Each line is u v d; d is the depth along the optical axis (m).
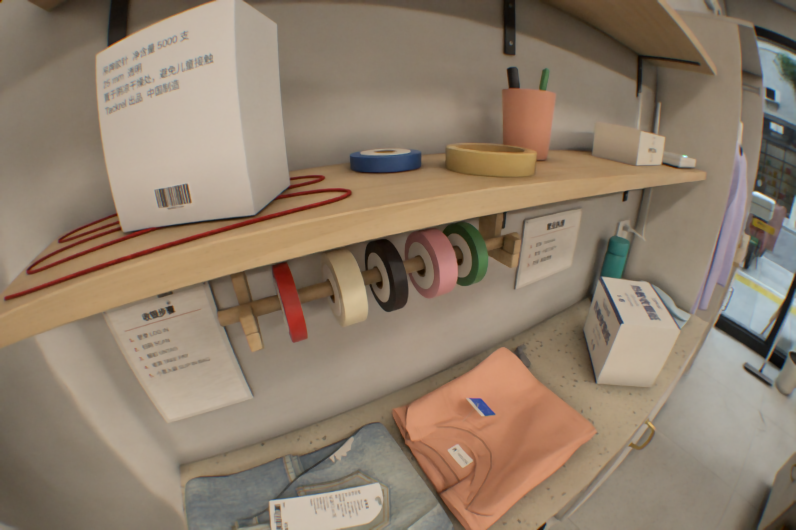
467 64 0.426
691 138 0.687
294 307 0.284
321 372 0.534
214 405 0.443
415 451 0.517
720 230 0.751
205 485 0.399
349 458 0.480
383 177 0.305
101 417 0.341
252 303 0.298
